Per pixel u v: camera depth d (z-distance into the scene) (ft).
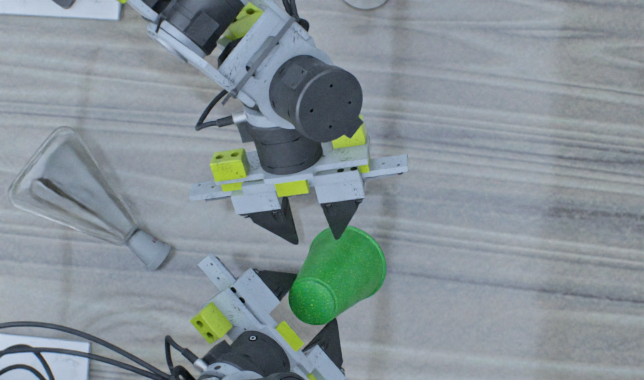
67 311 4.015
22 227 4.025
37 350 3.065
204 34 2.891
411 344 4.010
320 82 2.863
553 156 4.032
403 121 4.036
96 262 4.021
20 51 4.046
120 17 4.050
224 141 4.034
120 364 3.040
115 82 4.042
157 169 4.031
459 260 4.020
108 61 4.044
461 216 4.025
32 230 4.024
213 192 3.398
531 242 4.022
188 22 2.891
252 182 3.337
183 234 4.024
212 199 3.435
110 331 4.012
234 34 3.097
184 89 4.041
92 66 4.044
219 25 2.945
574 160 4.032
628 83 4.041
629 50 4.045
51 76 4.043
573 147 4.033
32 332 4.012
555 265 4.019
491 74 4.042
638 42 4.046
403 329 4.012
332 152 3.312
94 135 4.036
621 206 4.026
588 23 4.048
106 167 4.032
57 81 4.042
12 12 4.019
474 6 4.050
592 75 4.042
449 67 4.043
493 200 4.027
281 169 3.256
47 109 4.039
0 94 4.041
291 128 3.073
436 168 4.031
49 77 4.043
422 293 4.016
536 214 4.025
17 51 4.046
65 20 4.049
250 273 3.370
